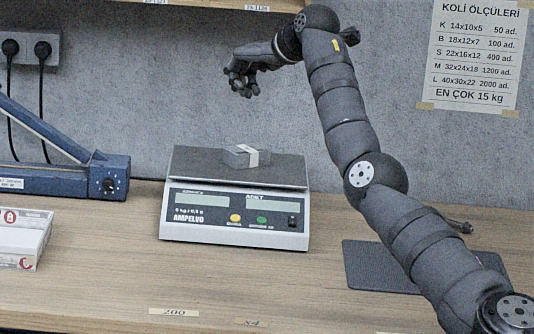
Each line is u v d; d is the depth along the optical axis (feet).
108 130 9.987
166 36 9.632
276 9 8.826
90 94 9.891
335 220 9.423
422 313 8.060
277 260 8.731
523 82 9.400
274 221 8.879
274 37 7.025
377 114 9.654
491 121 9.553
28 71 9.881
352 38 7.059
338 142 6.392
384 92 9.580
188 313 7.950
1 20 9.746
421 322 7.944
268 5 8.840
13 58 9.676
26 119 9.502
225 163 9.403
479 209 9.742
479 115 9.548
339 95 6.498
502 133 9.578
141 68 9.757
